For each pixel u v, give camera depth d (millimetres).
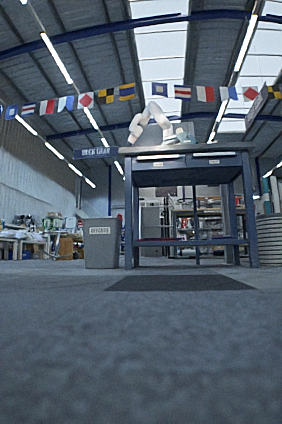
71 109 5297
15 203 8507
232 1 5218
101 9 5328
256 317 394
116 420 146
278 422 127
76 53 6589
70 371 219
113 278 1080
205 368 223
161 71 7697
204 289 724
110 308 497
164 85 5165
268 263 1641
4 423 125
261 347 264
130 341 306
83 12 5305
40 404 159
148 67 7503
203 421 142
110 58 7000
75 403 165
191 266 1838
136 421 145
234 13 5411
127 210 1624
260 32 5928
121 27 5607
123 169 15552
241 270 1356
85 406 162
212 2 5303
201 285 811
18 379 194
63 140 11621
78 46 6411
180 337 317
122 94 5257
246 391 175
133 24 5554
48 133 10909
